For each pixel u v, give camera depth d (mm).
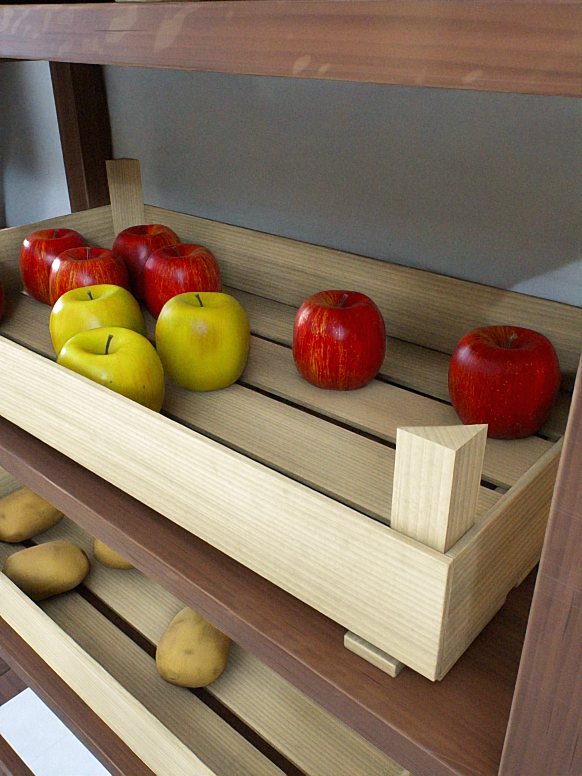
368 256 689
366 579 325
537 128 539
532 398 474
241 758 593
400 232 655
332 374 546
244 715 629
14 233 742
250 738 623
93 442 451
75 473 489
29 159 1046
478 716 319
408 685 334
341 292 574
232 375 561
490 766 298
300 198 722
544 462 352
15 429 541
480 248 606
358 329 537
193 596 398
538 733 253
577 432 202
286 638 360
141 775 594
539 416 484
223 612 382
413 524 300
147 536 430
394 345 638
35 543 836
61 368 449
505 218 582
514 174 564
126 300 570
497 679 337
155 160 854
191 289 656
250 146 743
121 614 735
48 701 668
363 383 560
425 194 624
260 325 681
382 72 206
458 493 287
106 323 554
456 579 301
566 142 529
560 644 232
